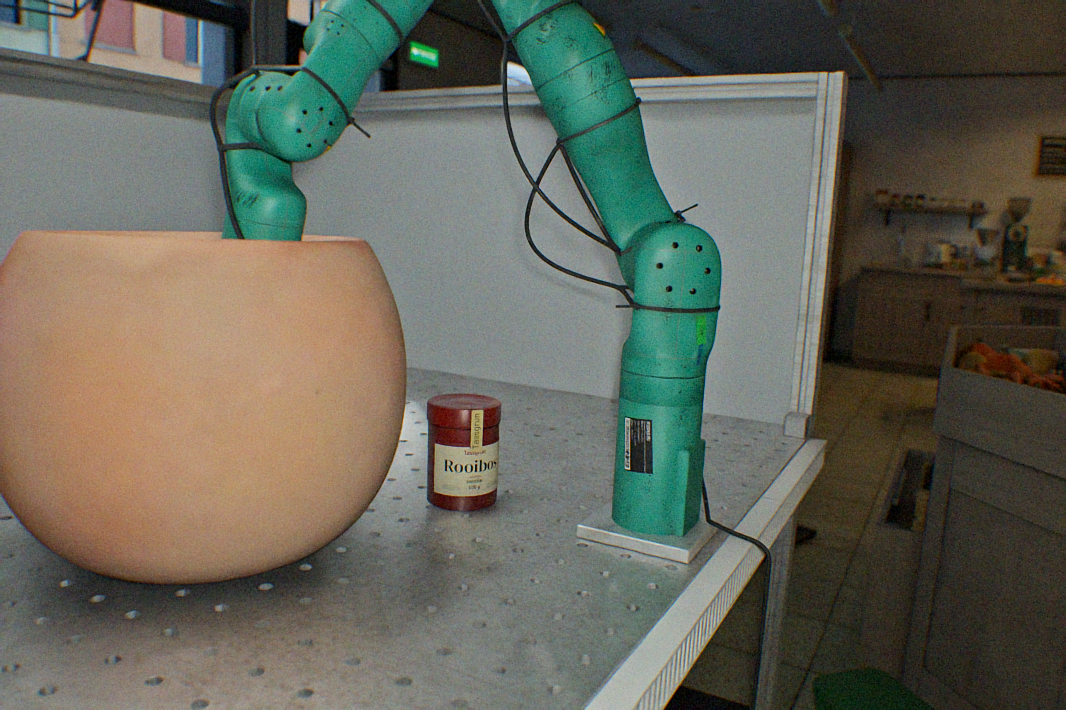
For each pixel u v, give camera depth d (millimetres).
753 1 4852
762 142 1377
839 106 1272
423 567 780
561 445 1231
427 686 579
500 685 585
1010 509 1548
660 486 840
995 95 6520
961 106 6657
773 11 5049
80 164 1490
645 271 804
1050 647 1456
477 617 686
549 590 743
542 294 1624
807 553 2825
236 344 614
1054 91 6305
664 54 5957
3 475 637
